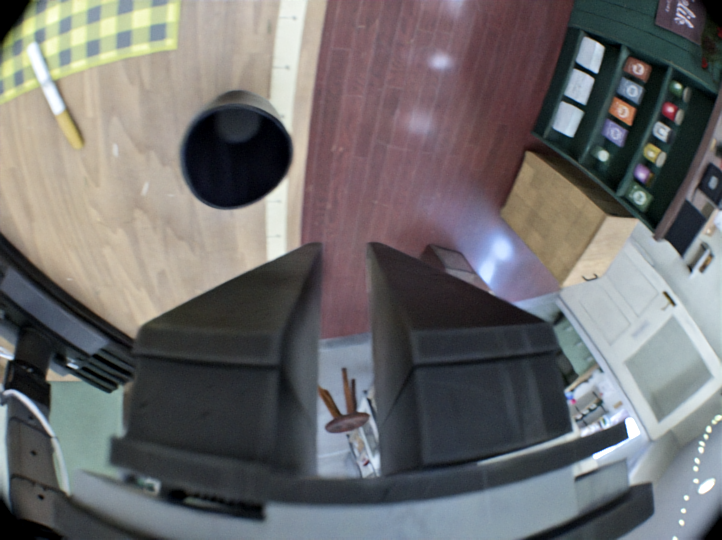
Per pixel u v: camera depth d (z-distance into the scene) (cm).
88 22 12.8
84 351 32.9
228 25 19.8
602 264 148.3
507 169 163.2
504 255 221.9
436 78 114.9
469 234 192.1
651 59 71.2
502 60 114.1
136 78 19.4
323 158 127.7
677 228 80.9
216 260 37.3
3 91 10.8
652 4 53.4
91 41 14.4
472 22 98.3
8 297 21.2
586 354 316.9
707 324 165.4
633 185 101.7
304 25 22.1
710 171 64.9
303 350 6.9
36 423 16.7
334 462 554.8
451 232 185.5
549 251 150.6
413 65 108.4
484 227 192.1
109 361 38.7
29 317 24.3
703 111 60.3
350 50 97.8
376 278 9.6
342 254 170.2
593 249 129.9
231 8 18.7
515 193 169.0
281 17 20.9
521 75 121.7
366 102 115.3
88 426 44.9
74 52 14.0
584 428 348.0
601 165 122.3
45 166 19.5
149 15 15.7
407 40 99.9
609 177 119.3
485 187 168.0
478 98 126.6
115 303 35.5
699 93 58.8
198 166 22.0
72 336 30.3
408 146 135.9
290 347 5.2
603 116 105.0
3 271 19.6
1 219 18.9
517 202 168.6
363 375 284.9
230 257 37.8
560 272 144.6
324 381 269.9
